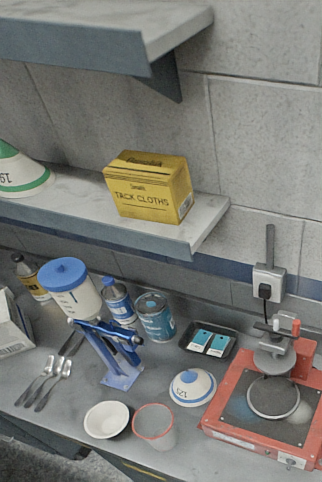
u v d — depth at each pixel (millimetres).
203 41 542
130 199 673
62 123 748
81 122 730
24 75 689
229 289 1003
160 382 1034
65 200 751
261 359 713
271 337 645
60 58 452
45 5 513
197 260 950
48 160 845
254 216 772
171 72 572
